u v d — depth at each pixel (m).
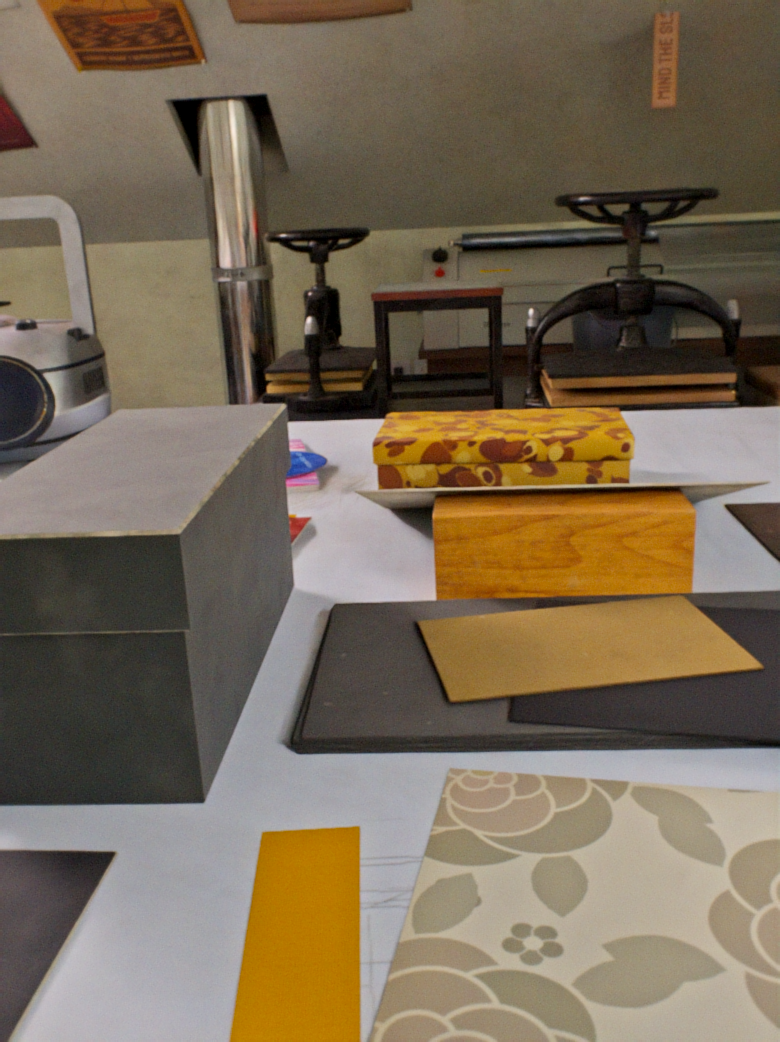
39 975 0.329
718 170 3.170
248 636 0.518
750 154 3.093
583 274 3.051
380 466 0.832
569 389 2.293
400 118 2.935
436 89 2.817
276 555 0.603
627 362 2.220
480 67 2.733
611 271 3.052
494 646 0.532
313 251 2.599
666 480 0.879
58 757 0.419
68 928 0.350
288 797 0.426
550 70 2.744
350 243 2.625
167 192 3.287
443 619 0.571
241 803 0.423
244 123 2.937
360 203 3.345
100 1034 0.306
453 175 3.197
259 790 0.432
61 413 1.048
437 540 0.616
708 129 2.980
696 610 0.566
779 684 0.479
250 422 0.578
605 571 0.614
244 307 3.079
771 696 0.468
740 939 0.331
